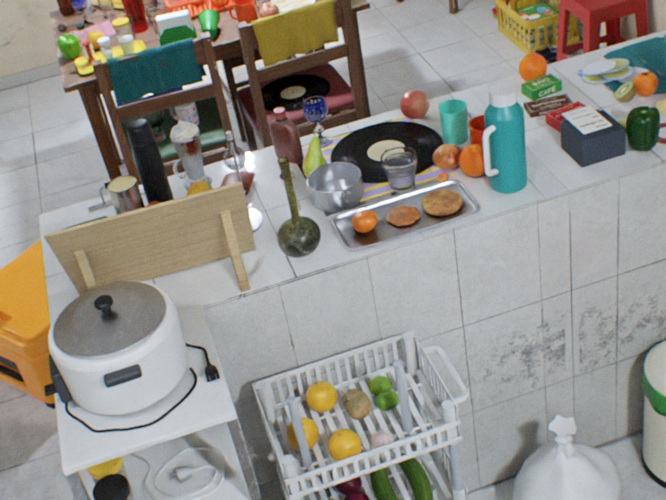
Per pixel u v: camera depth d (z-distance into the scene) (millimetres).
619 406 2863
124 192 2492
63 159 4832
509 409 2733
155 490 2154
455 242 2361
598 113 2490
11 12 5385
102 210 2642
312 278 2295
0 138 5116
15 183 4719
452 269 2406
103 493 2009
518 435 2801
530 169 2477
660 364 2627
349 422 2580
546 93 2744
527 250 2443
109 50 3789
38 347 3279
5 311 3400
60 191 4593
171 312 1943
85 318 1932
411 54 5136
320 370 2455
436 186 2467
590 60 2871
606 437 2921
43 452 3269
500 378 2657
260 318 2315
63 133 5049
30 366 3326
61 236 2073
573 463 2539
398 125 2743
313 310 2348
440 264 2386
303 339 2386
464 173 2510
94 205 2663
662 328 2738
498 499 2833
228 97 5077
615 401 2845
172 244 2237
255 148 4230
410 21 5454
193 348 2103
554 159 2496
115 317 1918
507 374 2656
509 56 4949
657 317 2709
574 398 2787
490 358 2606
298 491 2159
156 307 1941
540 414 2781
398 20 5489
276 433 2322
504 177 2381
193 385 2003
